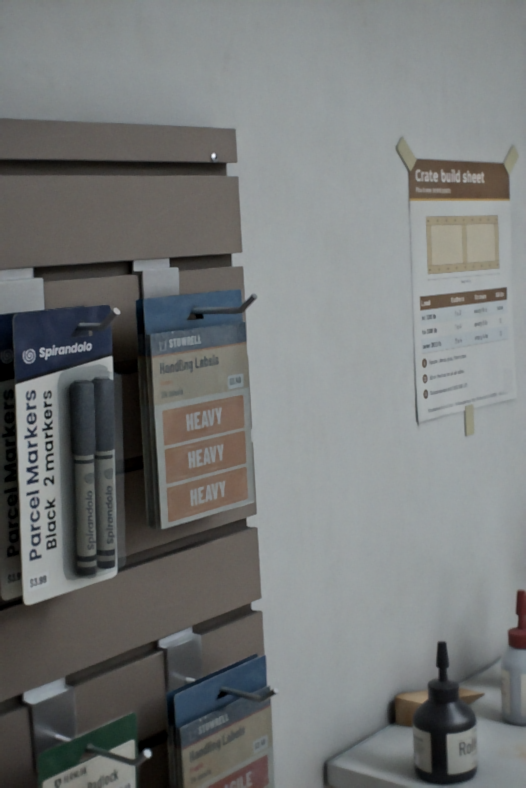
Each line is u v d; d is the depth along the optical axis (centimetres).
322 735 121.0
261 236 110.9
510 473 148.1
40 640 89.8
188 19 102.6
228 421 98.3
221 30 105.8
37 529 82.0
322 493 119.4
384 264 126.0
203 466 96.3
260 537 112.5
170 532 99.8
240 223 104.9
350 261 121.4
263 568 113.0
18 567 84.1
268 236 111.7
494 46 141.3
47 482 82.2
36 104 90.7
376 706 128.1
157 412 92.1
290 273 114.3
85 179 91.4
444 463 136.4
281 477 114.5
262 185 110.7
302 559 117.4
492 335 143.3
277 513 114.2
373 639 127.1
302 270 115.7
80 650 92.8
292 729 117.3
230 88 106.9
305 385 116.7
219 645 105.0
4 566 83.1
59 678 91.4
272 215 112.0
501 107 143.0
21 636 88.4
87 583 86.0
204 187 101.3
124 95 97.4
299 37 113.9
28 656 89.0
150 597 98.4
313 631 119.2
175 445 93.8
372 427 125.5
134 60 98.1
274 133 111.7
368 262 123.8
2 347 81.0
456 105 135.4
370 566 126.2
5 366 81.4
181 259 101.4
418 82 129.5
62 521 83.6
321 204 117.5
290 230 114.1
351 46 120.2
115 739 90.5
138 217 95.7
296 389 115.7
